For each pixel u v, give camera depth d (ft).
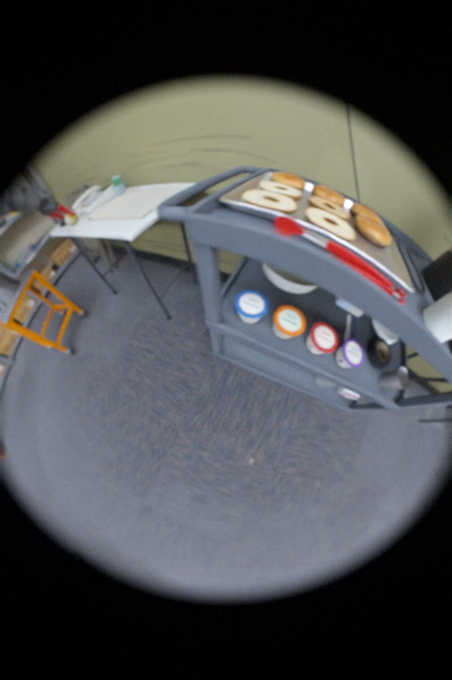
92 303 3.660
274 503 2.046
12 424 2.027
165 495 2.095
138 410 2.736
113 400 2.773
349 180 0.895
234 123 0.770
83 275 4.137
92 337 3.281
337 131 0.489
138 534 1.568
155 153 1.275
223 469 2.373
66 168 1.321
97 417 2.604
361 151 0.541
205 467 2.382
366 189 0.861
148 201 1.392
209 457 2.461
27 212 0.655
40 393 2.620
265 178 1.034
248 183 0.852
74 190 1.783
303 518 1.820
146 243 3.532
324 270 0.544
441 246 0.643
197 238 0.694
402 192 0.603
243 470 2.363
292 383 2.519
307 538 1.549
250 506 2.042
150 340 3.266
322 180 1.073
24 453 1.779
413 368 2.530
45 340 2.151
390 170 0.513
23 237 2.285
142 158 1.358
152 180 1.777
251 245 0.615
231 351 2.716
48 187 1.781
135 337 3.288
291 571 1.088
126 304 3.608
